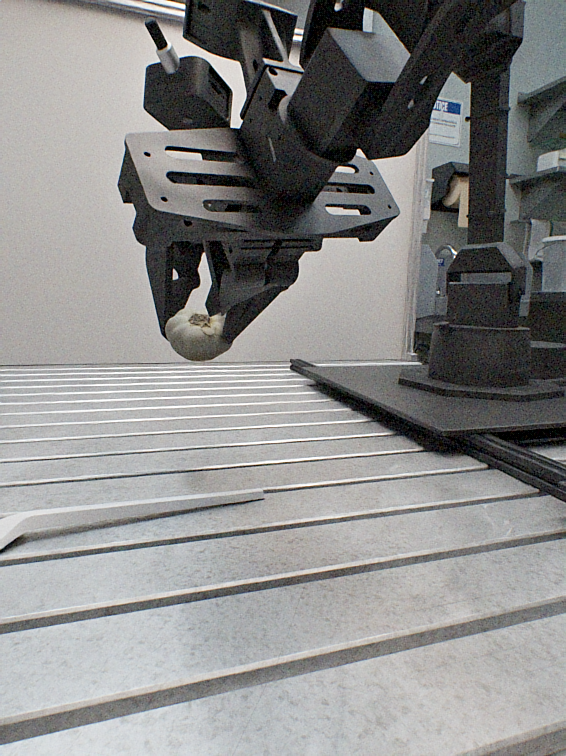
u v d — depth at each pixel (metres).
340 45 0.181
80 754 0.148
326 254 1.028
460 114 2.026
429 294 1.725
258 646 0.196
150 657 0.188
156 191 0.200
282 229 0.225
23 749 0.149
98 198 0.873
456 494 0.355
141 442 0.454
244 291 0.292
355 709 0.167
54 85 0.822
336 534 0.290
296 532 0.291
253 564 0.255
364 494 0.350
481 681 0.181
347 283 1.055
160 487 0.351
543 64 2.126
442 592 0.235
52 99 0.825
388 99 0.176
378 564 0.264
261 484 0.362
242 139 0.240
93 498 0.329
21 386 0.692
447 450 0.458
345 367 0.796
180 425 0.516
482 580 0.247
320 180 0.230
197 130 0.228
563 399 0.586
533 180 2.086
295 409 0.604
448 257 2.105
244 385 0.752
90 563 0.251
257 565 0.254
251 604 0.222
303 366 0.859
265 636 0.201
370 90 0.185
